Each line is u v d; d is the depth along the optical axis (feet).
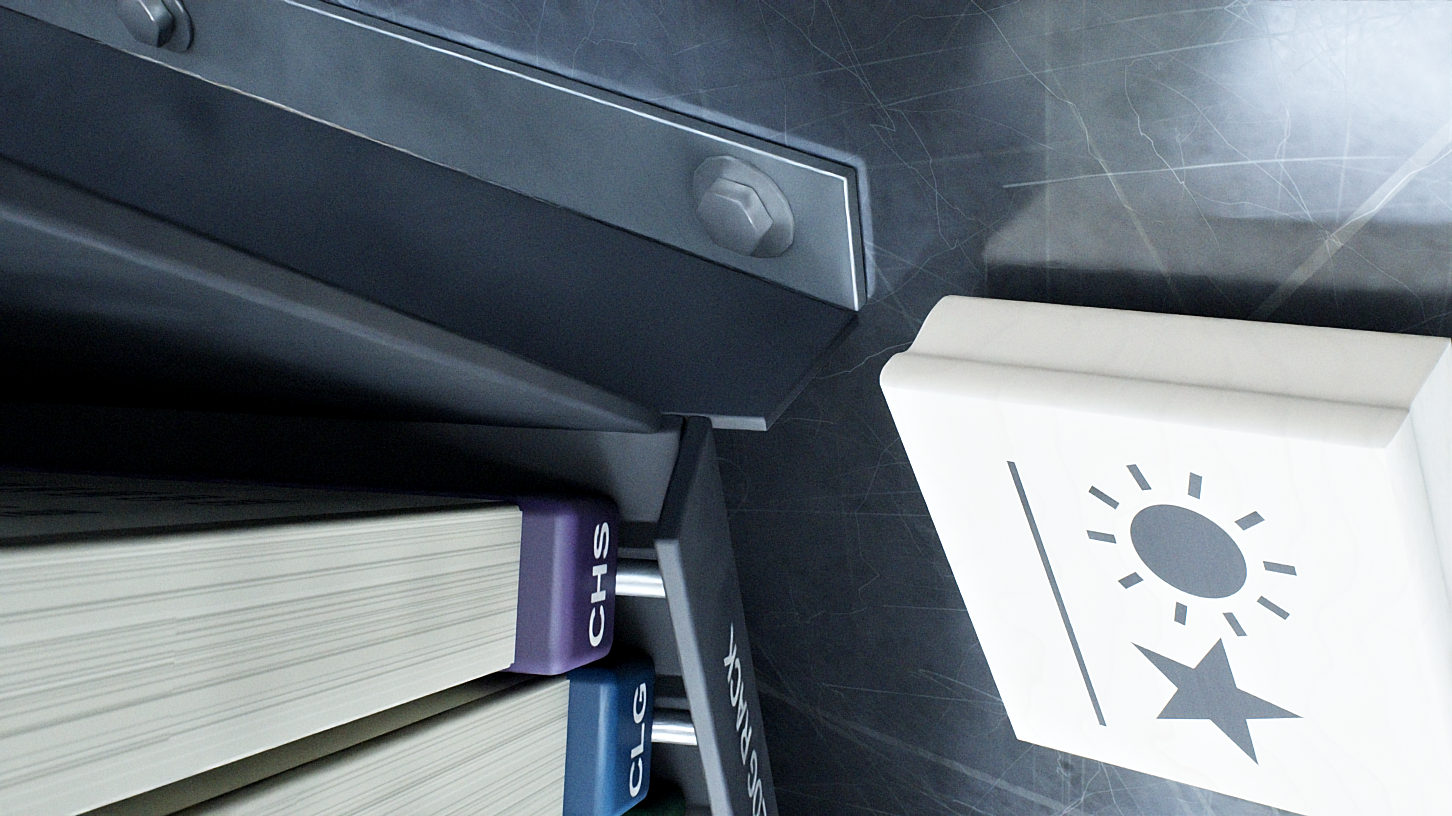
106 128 1.192
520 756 0.908
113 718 0.538
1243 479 0.780
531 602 0.895
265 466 1.011
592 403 0.799
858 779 1.324
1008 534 0.898
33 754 0.499
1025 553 0.899
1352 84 0.731
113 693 0.538
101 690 0.531
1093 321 0.858
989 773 1.215
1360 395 0.754
